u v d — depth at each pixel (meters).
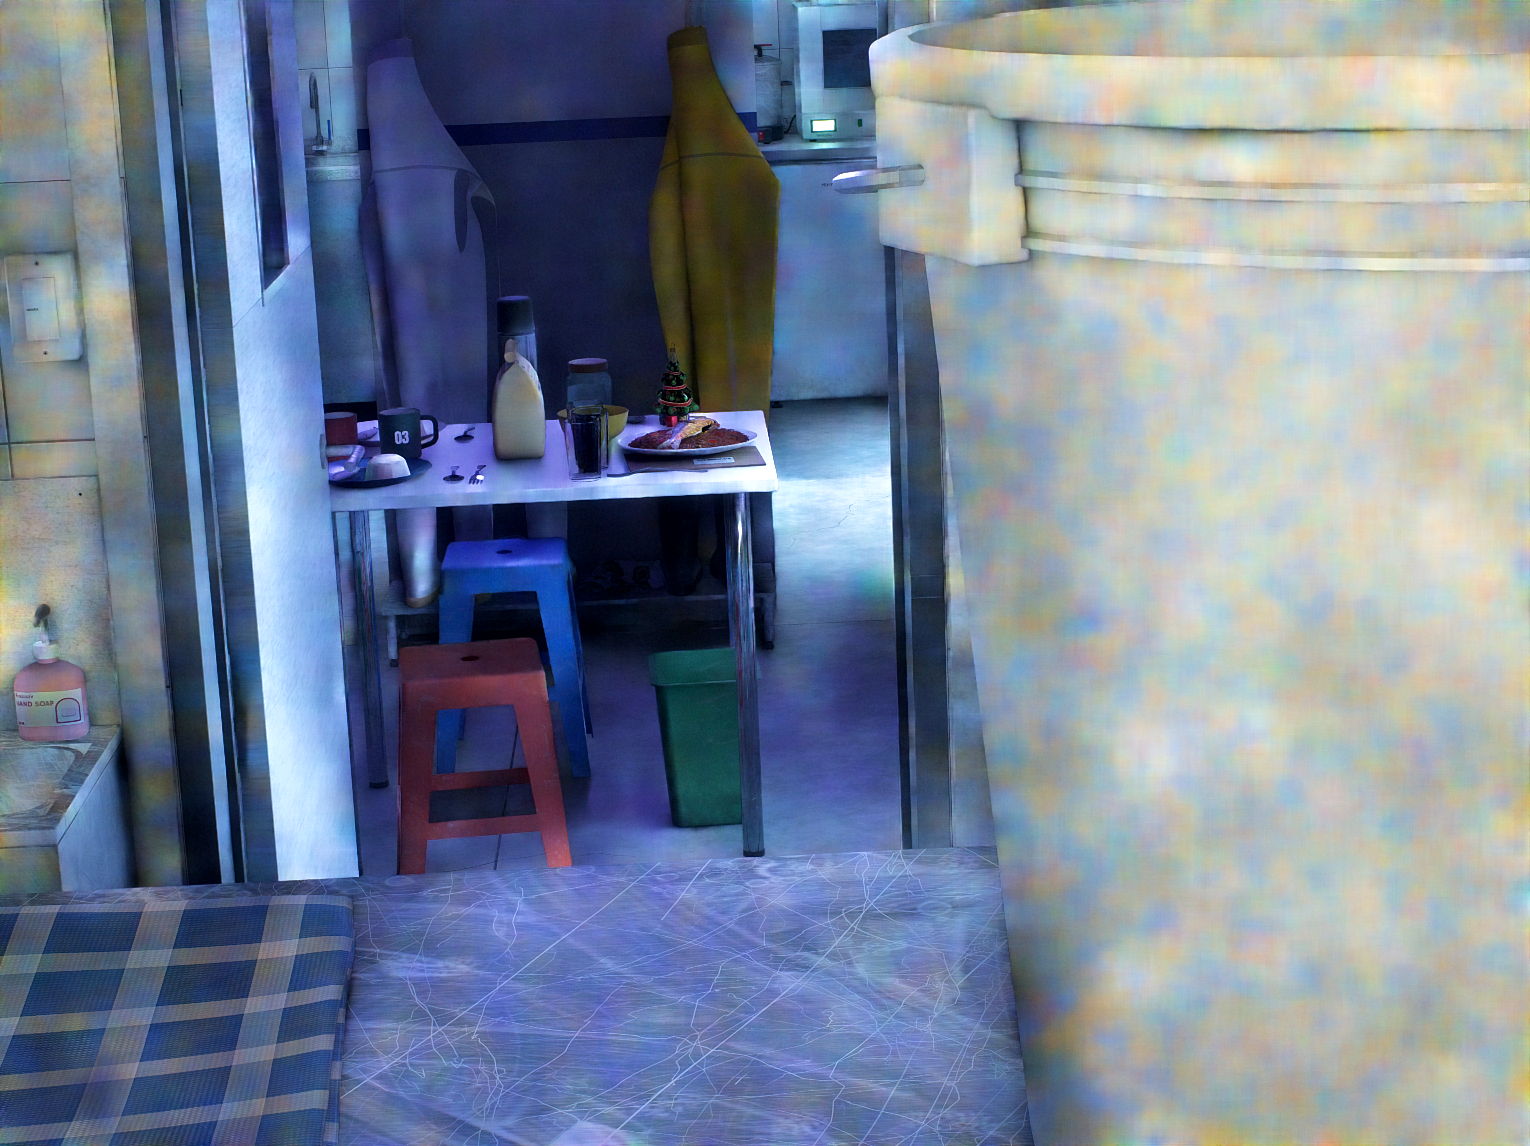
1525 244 0.507
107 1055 0.732
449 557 6.102
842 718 6.431
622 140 7.063
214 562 3.527
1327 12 0.740
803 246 9.976
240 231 3.624
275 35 4.044
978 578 0.625
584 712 6.377
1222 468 0.544
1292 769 0.555
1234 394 0.538
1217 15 0.734
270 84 4.009
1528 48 0.737
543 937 0.829
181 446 3.396
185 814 3.499
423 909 0.856
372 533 8.474
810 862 0.883
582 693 6.364
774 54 10.424
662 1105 0.712
